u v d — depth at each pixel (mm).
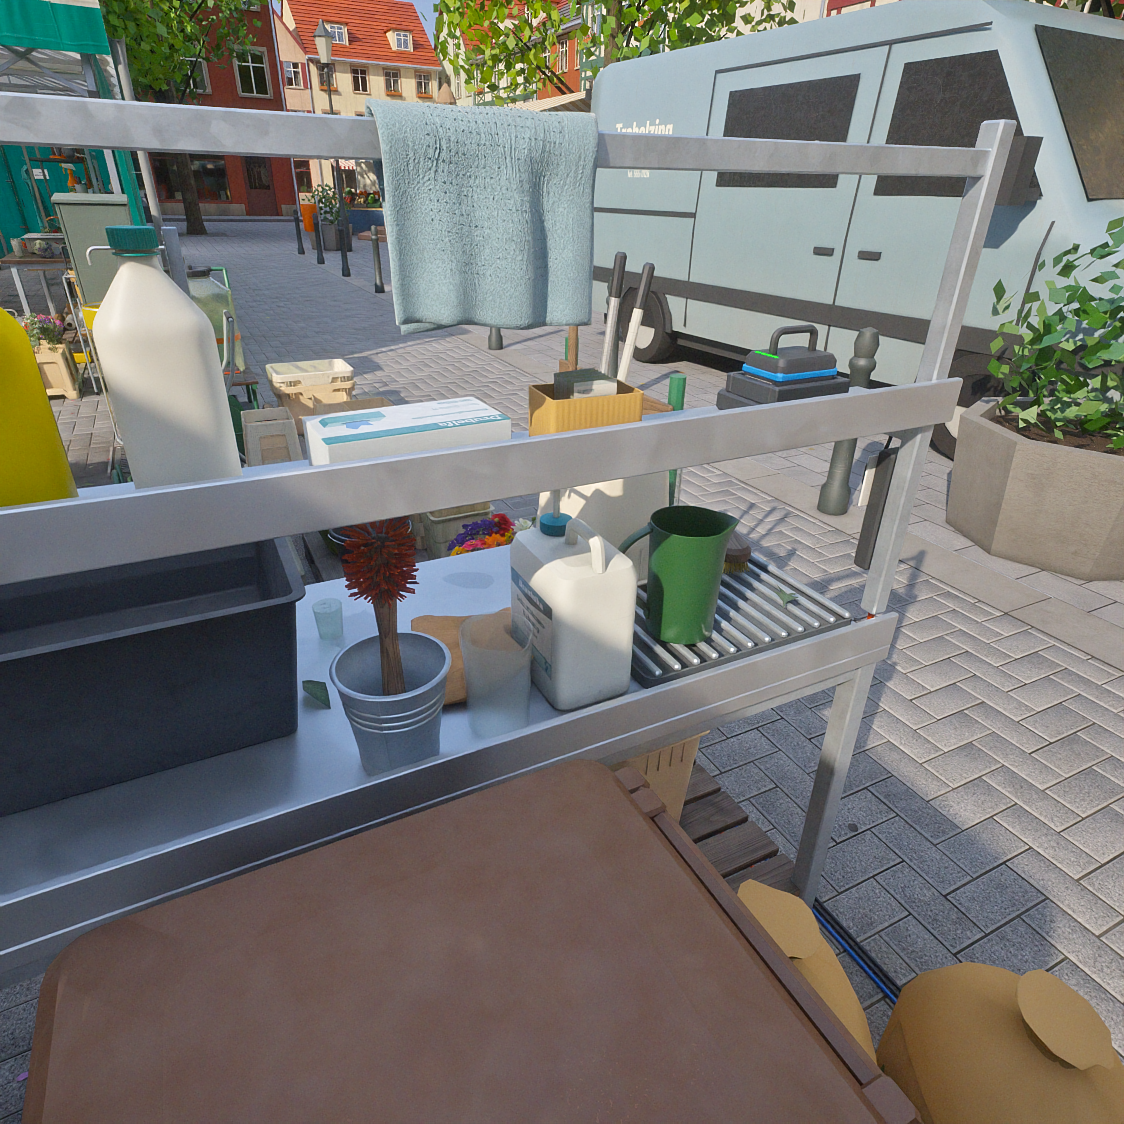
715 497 3930
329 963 584
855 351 3417
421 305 659
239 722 953
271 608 887
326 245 17473
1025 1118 890
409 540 818
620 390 907
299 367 4876
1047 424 3526
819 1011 594
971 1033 975
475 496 751
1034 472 3084
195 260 14716
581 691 1046
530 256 667
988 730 2259
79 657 811
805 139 4932
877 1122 507
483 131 615
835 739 1329
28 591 1108
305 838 837
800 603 1303
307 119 567
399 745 897
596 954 593
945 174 882
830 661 1173
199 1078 510
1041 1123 883
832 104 4723
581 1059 523
